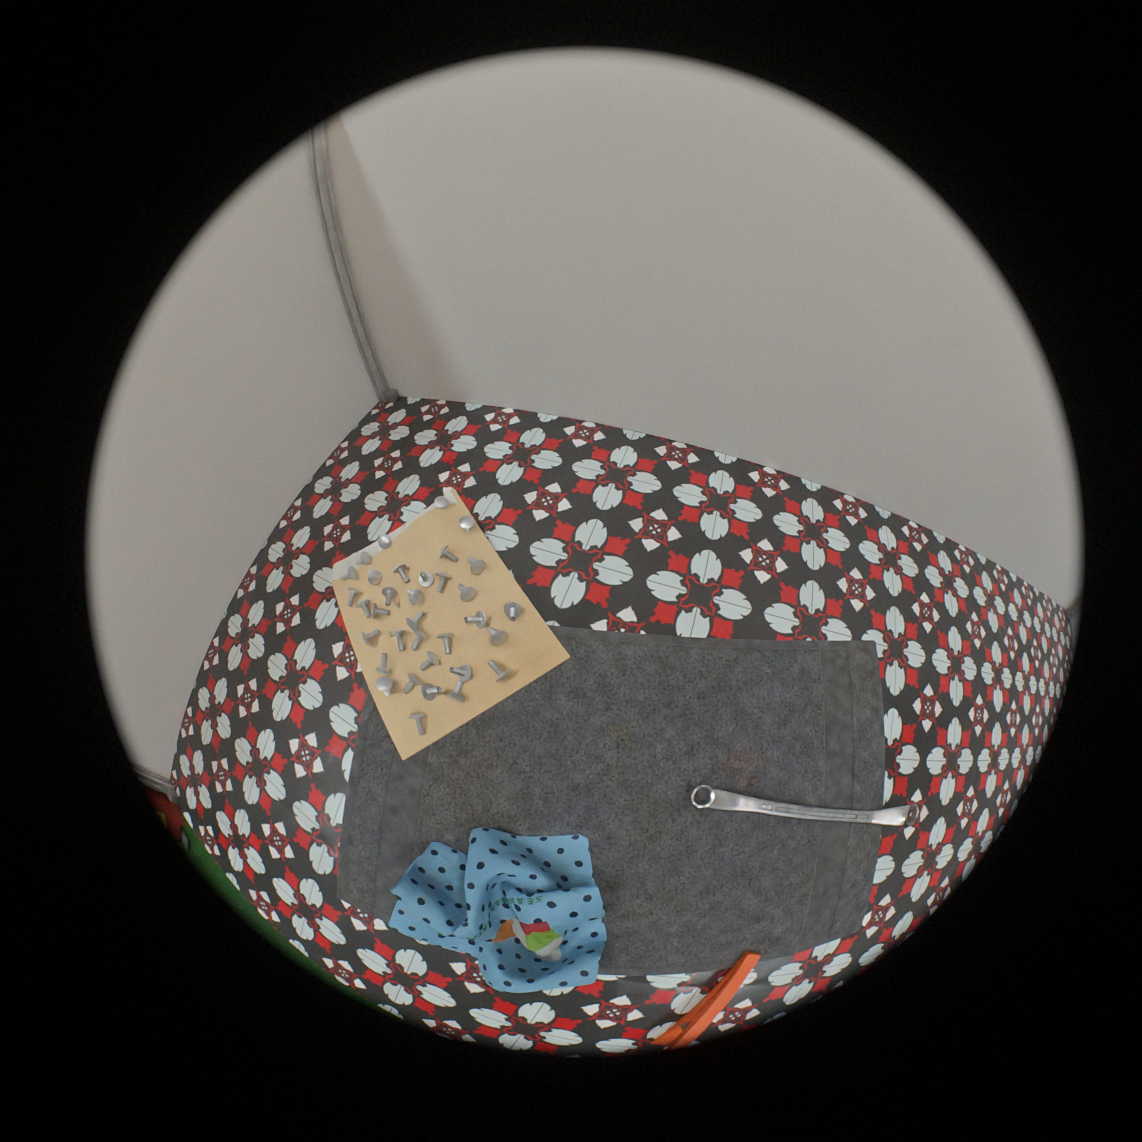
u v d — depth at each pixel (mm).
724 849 238
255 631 355
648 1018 132
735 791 267
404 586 379
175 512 262
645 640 348
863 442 374
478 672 331
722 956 172
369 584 381
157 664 236
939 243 138
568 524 426
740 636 349
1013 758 193
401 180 261
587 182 251
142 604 215
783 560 392
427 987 147
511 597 371
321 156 193
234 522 367
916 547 394
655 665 334
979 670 285
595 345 419
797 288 274
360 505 456
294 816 241
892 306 232
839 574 379
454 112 177
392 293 417
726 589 377
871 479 406
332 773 275
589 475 465
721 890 216
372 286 410
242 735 280
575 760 291
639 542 410
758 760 279
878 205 152
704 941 186
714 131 165
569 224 298
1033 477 230
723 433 457
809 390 359
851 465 407
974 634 313
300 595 384
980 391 226
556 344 434
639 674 330
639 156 213
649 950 186
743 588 376
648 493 447
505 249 339
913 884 161
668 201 249
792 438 419
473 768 286
